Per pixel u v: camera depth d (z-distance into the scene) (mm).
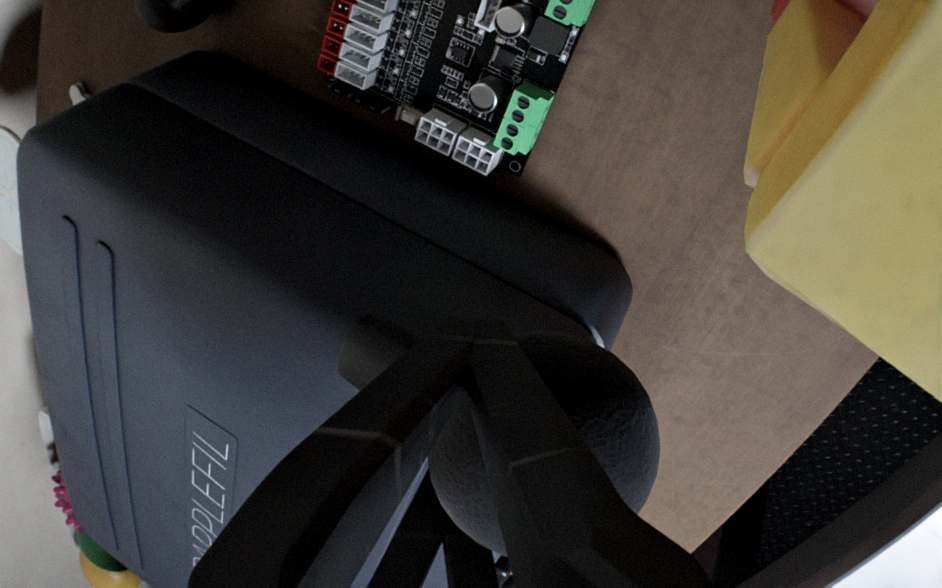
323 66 249
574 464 87
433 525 151
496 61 227
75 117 210
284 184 218
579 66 223
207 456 240
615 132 230
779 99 51
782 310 238
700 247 239
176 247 191
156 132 217
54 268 225
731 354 254
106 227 200
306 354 191
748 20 196
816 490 1320
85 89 313
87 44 299
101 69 303
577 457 88
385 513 93
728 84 208
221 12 263
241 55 270
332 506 76
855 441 1231
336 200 220
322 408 200
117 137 209
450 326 128
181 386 225
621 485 122
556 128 237
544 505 83
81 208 201
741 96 208
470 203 242
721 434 273
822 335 236
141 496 286
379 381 103
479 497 123
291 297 185
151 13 239
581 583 74
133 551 327
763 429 265
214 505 258
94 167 196
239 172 215
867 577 261
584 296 223
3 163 267
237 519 71
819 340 237
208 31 270
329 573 77
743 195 224
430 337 122
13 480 530
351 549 83
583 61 222
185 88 242
